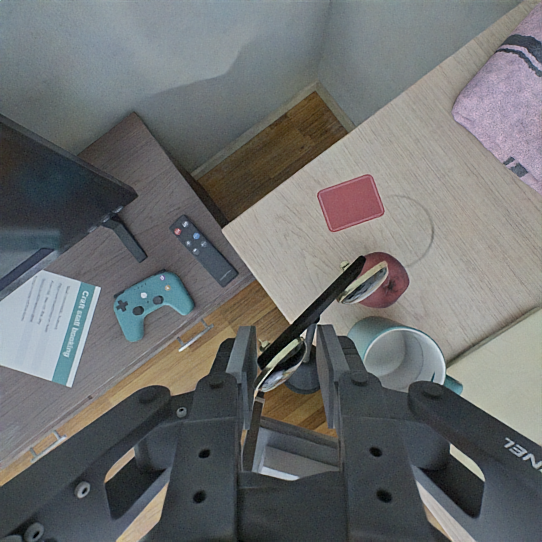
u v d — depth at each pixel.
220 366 0.110
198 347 1.147
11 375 0.639
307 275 0.403
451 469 0.084
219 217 0.854
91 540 0.068
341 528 0.053
